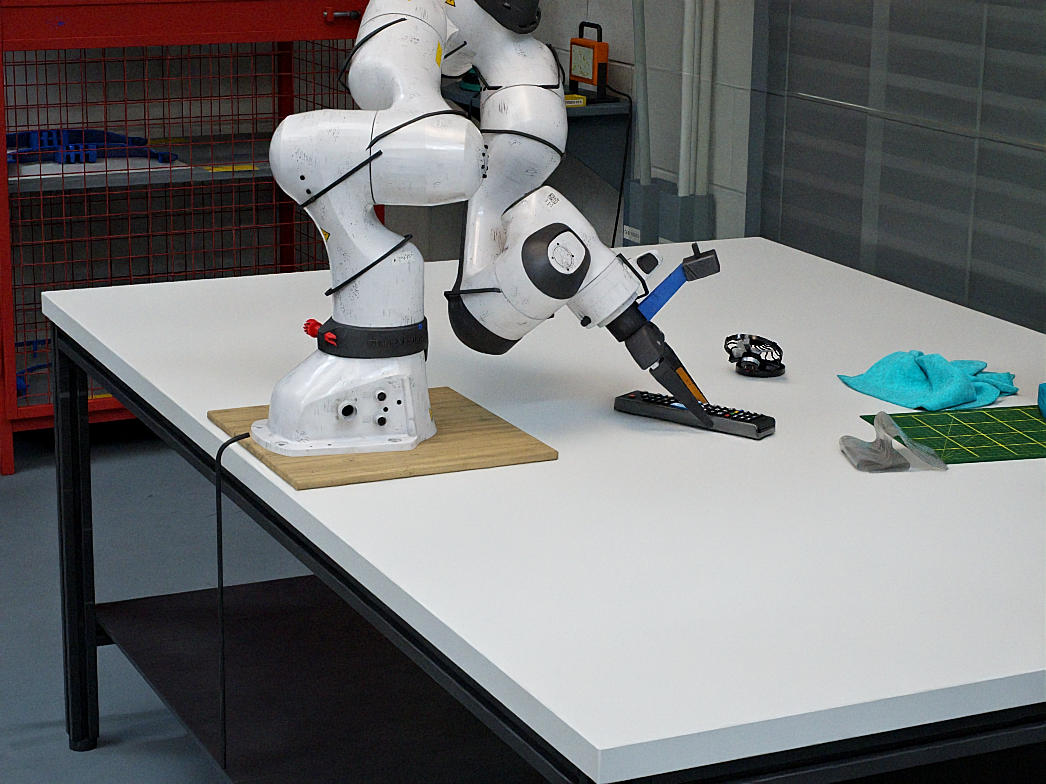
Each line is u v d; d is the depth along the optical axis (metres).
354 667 3.433
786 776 1.977
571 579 2.275
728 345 3.258
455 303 2.760
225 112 5.870
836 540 2.408
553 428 2.816
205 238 5.927
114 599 4.382
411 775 3.059
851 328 3.375
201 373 3.053
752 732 1.937
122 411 5.251
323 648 3.507
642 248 3.946
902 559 2.351
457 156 2.612
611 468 2.652
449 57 2.890
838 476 2.636
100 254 5.806
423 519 2.455
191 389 2.971
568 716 1.936
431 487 2.568
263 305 3.462
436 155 2.609
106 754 3.679
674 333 3.325
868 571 2.313
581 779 1.933
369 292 2.655
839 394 2.999
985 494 2.577
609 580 2.274
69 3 4.945
